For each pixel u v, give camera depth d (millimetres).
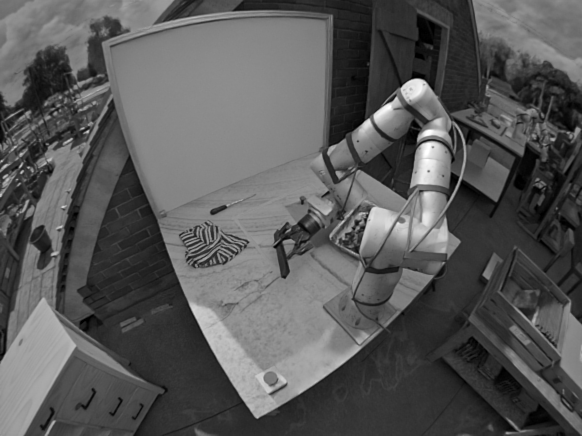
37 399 328
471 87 3046
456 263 1809
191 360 1331
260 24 897
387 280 563
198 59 861
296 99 1286
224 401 1137
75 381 516
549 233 1761
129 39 620
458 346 1077
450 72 2337
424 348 1312
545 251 1720
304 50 1111
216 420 1036
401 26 1163
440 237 459
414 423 928
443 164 498
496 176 2473
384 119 620
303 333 751
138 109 837
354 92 1661
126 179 1083
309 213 917
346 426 998
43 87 30244
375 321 694
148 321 1518
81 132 5212
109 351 1037
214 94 1011
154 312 1552
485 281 1572
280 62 1089
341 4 1119
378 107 1442
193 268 953
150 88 816
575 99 22829
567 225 1811
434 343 1324
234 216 1177
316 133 1525
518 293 844
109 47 577
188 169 1161
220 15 756
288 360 681
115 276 1330
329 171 775
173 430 939
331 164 762
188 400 1116
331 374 1271
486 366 899
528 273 825
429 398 1034
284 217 1164
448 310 1495
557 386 384
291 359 684
